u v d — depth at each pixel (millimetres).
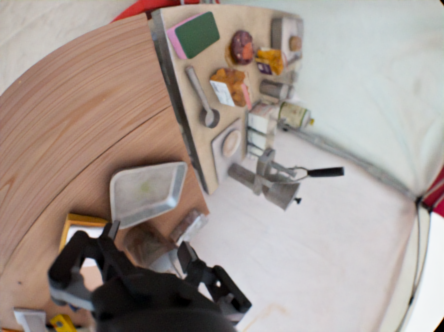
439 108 244
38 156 140
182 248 161
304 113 696
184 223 536
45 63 100
